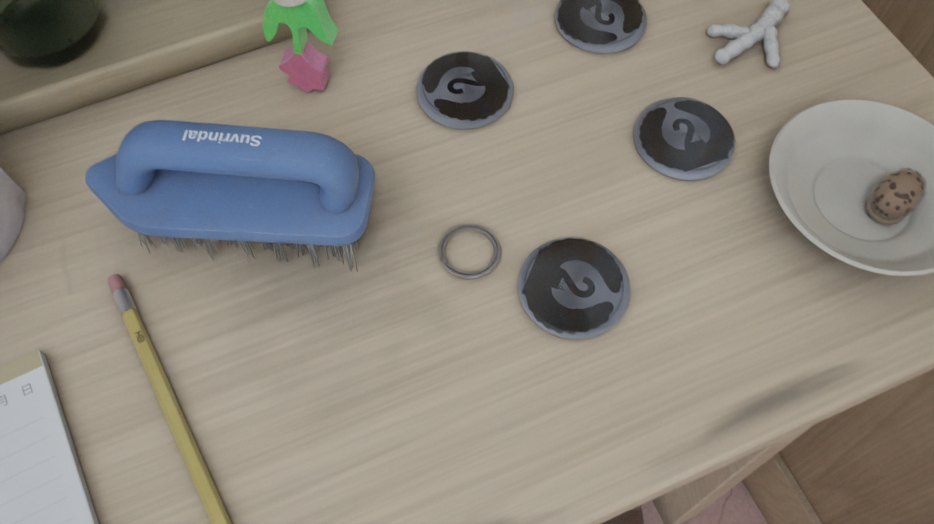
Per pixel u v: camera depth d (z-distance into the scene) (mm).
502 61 471
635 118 451
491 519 343
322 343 383
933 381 668
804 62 472
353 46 477
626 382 374
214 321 388
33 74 459
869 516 830
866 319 390
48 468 345
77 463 350
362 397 370
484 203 422
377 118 450
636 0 488
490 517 343
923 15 548
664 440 360
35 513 336
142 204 380
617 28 475
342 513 344
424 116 451
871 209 409
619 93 460
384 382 373
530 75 466
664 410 367
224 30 453
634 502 349
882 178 411
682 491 943
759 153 439
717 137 437
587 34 473
